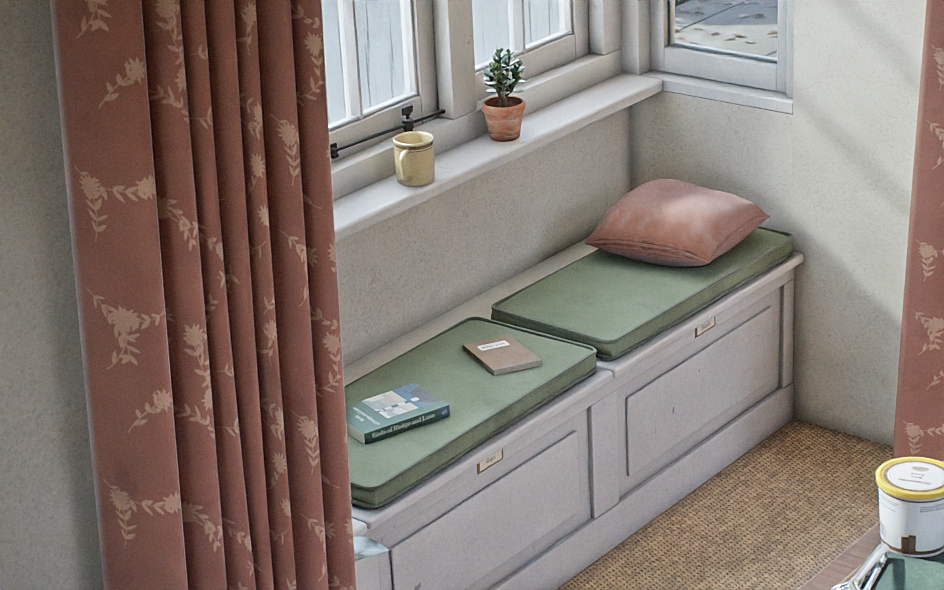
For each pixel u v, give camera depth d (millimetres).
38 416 2620
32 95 2503
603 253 4785
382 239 4431
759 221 4790
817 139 4760
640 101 5037
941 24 4205
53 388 2630
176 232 2540
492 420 4060
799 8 4673
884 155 4664
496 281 4786
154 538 2647
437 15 4495
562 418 4273
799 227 4873
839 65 4658
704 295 4593
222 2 2494
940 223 4361
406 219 4480
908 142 4615
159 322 2522
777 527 4591
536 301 4551
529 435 4192
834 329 4908
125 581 2693
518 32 4782
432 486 3922
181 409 2641
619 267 4697
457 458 3988
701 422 4734
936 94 4261
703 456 4760
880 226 4734
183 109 2471
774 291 4889
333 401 2854
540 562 4318
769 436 4992
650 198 4725
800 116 4768
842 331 4896
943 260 4392
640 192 4753
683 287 4580
